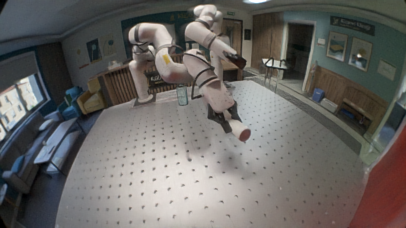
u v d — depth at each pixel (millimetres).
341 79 1687
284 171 376
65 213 166
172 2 2550
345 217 139
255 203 307
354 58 1188
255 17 3702
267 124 616
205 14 521
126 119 718
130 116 746
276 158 431
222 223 259
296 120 625
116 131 615
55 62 1694
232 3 2883
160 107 824
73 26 1622
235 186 358
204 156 474
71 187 272
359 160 284
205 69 359
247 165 423
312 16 1761
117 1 1675
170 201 321
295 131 548
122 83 1688
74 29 1666
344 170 288
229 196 330
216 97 369
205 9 521
